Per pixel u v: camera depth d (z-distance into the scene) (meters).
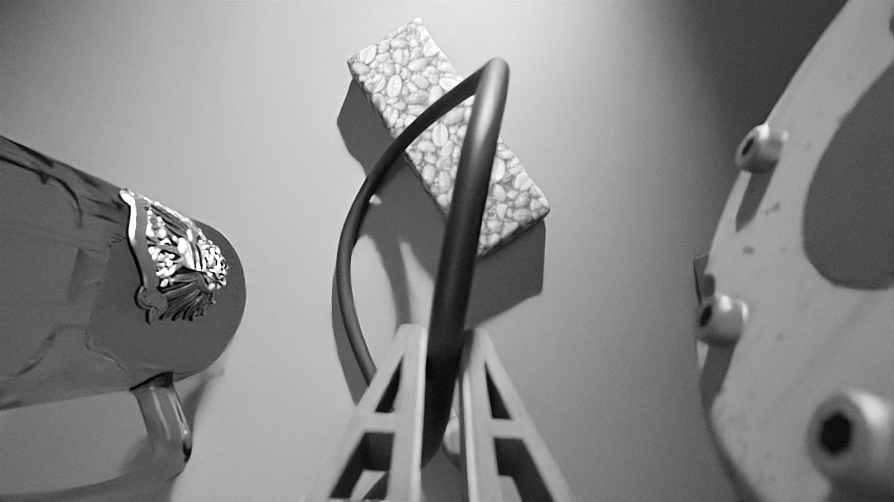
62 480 0.203
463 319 0.083
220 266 0.191
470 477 0.064
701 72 0.228
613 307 0.208
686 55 0.230
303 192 0.225
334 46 0.239
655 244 0.212
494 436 0.071
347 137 0.229
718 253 0.078
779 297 0.057
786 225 0.062
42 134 0.237
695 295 0.207
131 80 0.241
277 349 0.210
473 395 0.078
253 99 0.235
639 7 0.236
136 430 0.206
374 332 0.210
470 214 0.080
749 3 0.234
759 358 0.056
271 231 0.221
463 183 0.081
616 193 0.218
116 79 0.241
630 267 0.211
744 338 0.061
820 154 0.060
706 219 0.214
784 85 0.225
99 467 0.204
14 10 0.252
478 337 0.092
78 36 0.247
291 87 0.236
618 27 0.235
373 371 0.201
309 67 0.238
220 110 0.235
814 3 0.232
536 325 0.207
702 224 0.213
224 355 0.211
